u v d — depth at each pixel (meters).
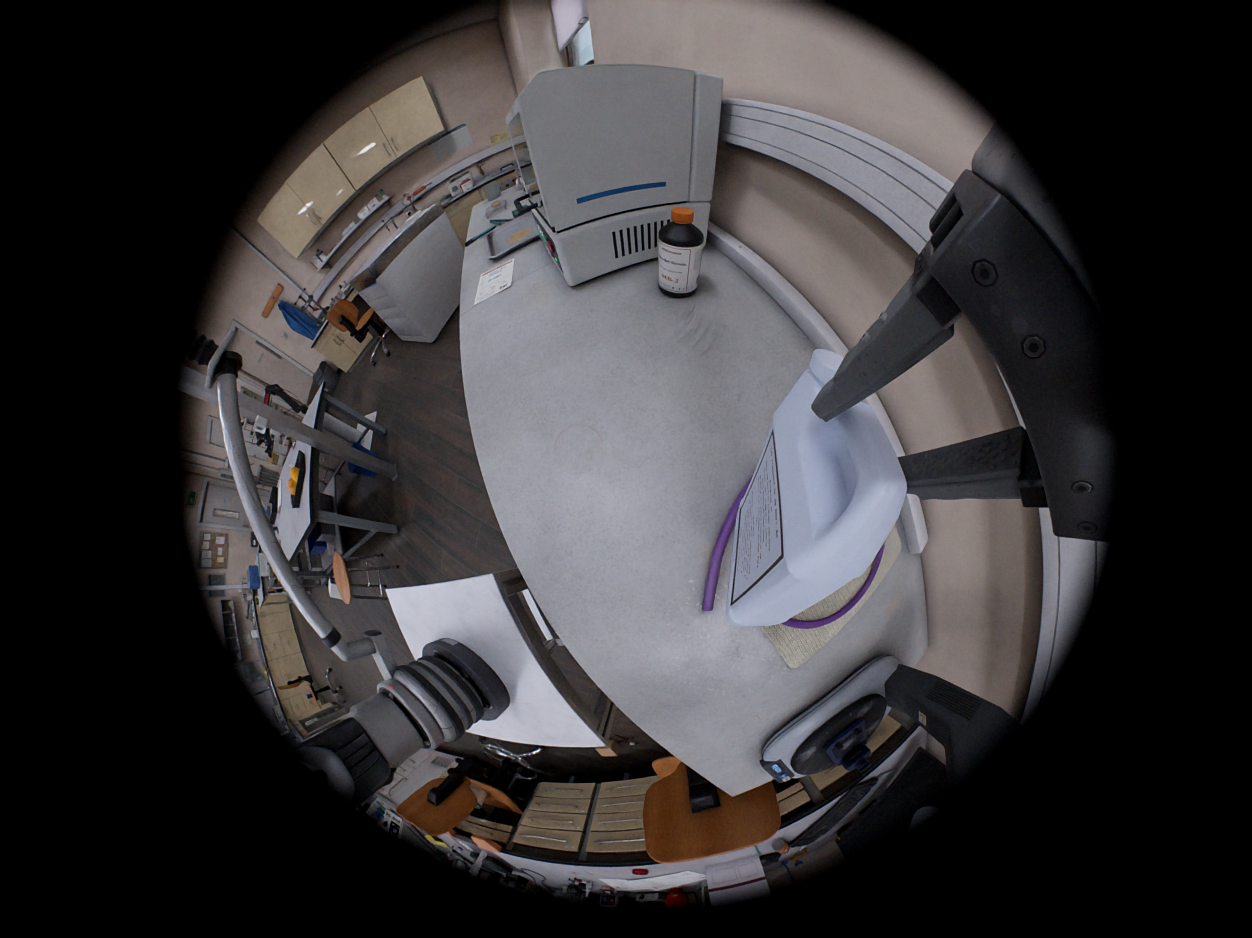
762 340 0.431
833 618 0.272
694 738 0.217
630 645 0.297
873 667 0.194
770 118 0.110
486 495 1.176
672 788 0.186
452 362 1.431
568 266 0.411
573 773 0.519
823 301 0.386
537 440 0.387
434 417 1.316
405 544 1.070
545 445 0.385
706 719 0.236
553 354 0.430
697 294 0.464
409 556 1.047
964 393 0.149
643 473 0.370
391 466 1.164
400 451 1.257
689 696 0.260
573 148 0.177
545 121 0.110
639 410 0.396
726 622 0.304
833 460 0.129
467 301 0.500
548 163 0.188
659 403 0.399
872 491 0.074
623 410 0.397
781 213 0.319
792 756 0.127
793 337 0.435
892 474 0.071
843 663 0.243
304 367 0.960
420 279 1.048
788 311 0.444
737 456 0.374
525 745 0.611
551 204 0.268
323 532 0.665
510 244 0.567
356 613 0.774
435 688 0.123
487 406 0.407
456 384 1.374
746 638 0.292
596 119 0.134
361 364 1.609
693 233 0.324
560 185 0.239
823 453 0.134
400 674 0.102
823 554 0.092
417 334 1.379
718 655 0.286
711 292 0.466
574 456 0.379
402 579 0.988
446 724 0.084
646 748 0.675
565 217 0.306
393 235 0.711
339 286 0.850
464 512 1.149
